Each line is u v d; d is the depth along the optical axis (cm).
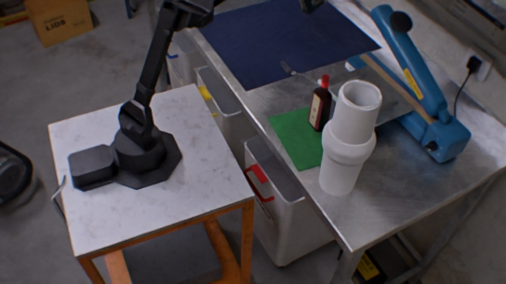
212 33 149.1
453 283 164.7
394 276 186.4
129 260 153.0
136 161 112.0
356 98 94.2
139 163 112.7
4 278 178.3
